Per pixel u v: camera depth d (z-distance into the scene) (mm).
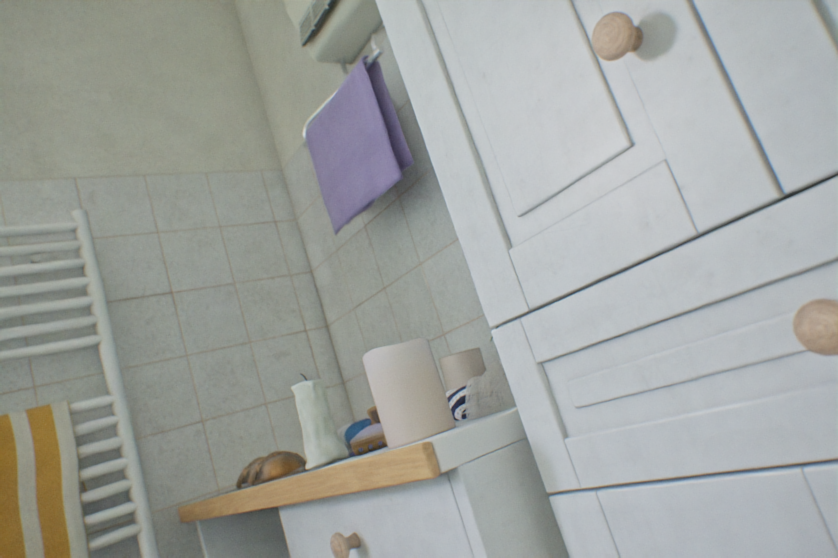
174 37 1759
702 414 461
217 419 1447
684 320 471
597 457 542
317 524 843
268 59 1782
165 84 1692
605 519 544
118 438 1261
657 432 493
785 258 404
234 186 1683
